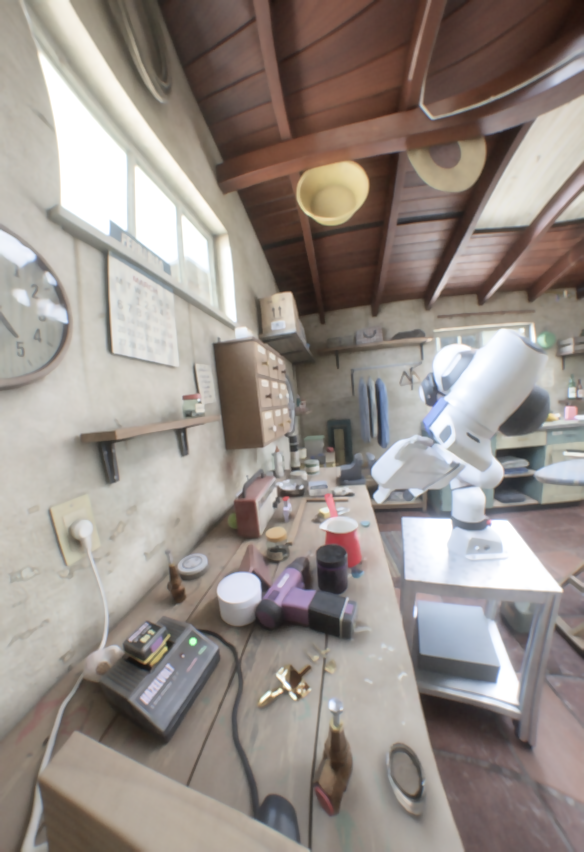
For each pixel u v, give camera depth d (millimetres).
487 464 268
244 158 1014
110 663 315
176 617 462
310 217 1559
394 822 175
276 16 680
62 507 378
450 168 919
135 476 558
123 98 522
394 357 2657
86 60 461
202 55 742
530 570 641
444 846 166
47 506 358
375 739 229
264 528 803
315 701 285
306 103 891
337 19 688
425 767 200
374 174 1233
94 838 110
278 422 1232
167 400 693
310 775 205
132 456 554
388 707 262
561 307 2122
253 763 218
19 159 309
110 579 455
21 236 317
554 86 702
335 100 879
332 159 969
